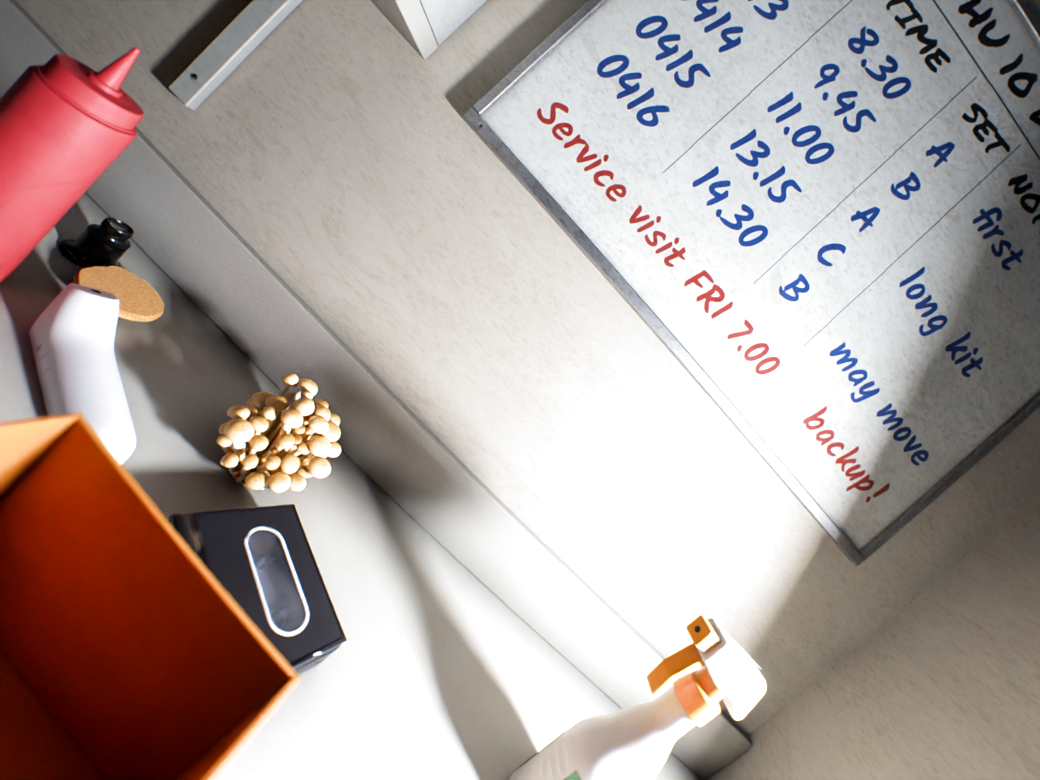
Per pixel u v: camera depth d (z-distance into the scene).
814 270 0.442
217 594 0.150
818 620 0.511
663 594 0.496
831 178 0.431
